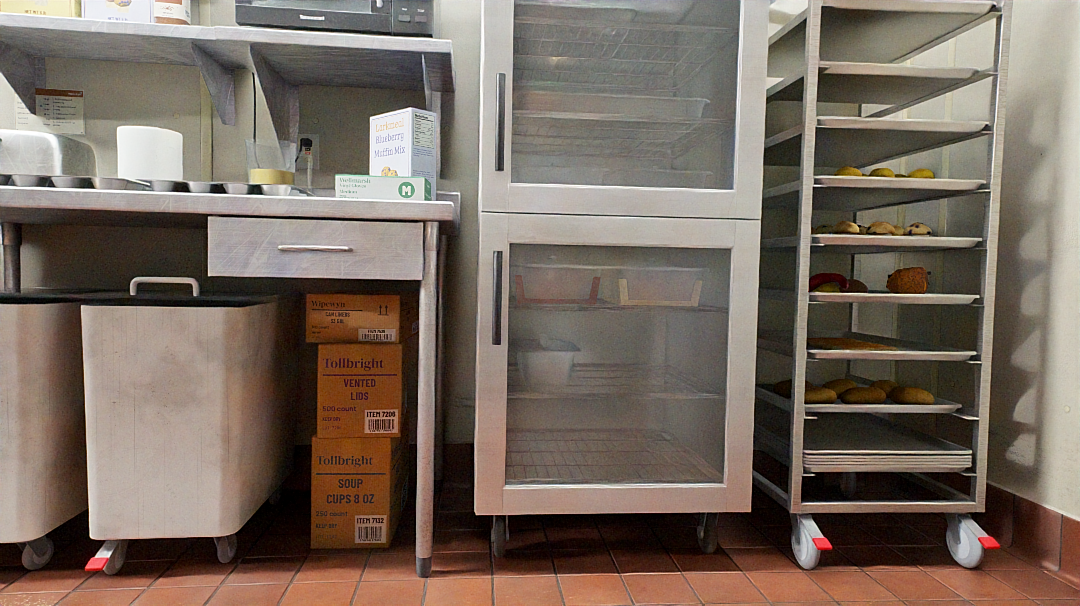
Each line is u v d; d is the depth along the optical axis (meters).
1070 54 1.873
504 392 1.716
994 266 1.845
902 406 1.887
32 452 1.674
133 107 2.292
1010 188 2.061
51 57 2.262
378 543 1.908
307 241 1.635
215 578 1.716
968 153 2.235
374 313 1.884
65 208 1.573
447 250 2.337
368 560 1.834
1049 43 1.940
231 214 1.611
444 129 2.391
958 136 1.891
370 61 2.051
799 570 1.828
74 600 1.603
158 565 1.787
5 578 1.712
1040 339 1.946
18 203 1.561
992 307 1.850
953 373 2.284
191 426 1.692
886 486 2.582
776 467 2.559
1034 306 1.967
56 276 2.294
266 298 1.988
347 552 1.879
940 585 1.768
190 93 2.306
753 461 2.550
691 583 1.734
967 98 2.246
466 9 2.379
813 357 1.827
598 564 1.832
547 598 1.637
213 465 1.703
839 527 2.148
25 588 1.661
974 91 2.217
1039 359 1.948
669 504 1.771
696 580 1.752
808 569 1.820
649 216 1.741
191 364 1.681
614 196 1.719
